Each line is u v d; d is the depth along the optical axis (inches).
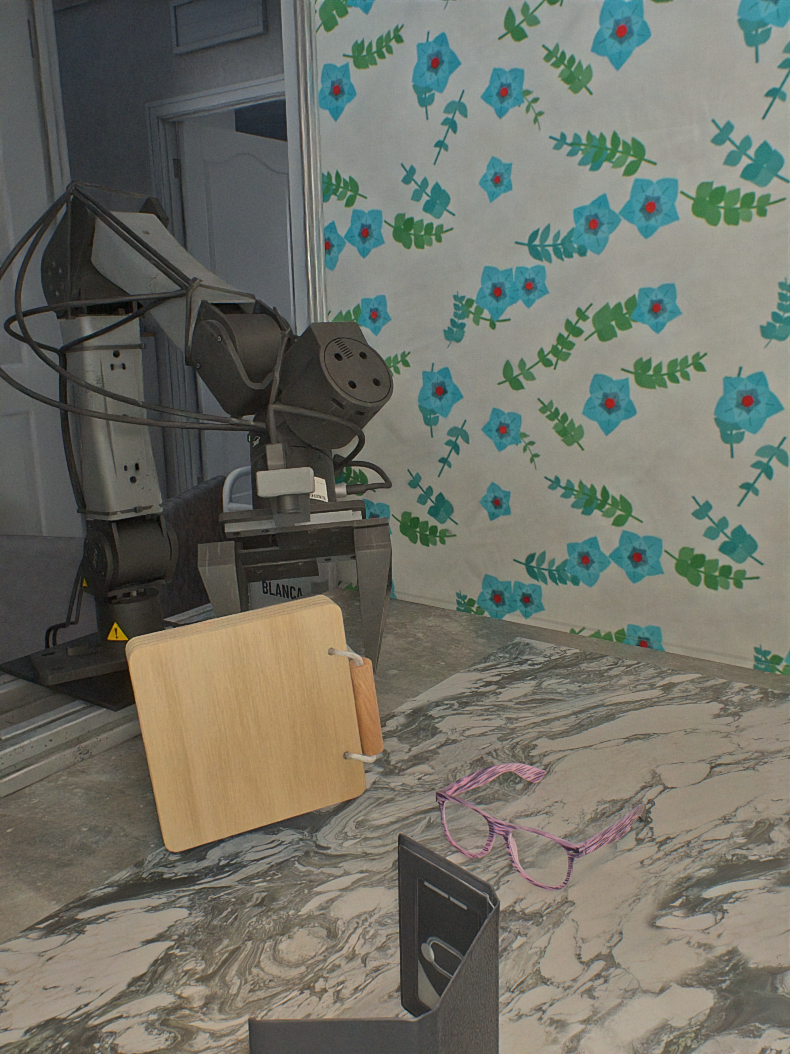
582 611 44.50
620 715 35.83
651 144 38.46
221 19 165.47
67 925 24.29
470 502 47.04
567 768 31.80
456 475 47.22
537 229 42.09
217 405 197.57
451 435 46.93
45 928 24.20
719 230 37.54
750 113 36.08
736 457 38.86
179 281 28.65
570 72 39.86
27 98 96.60
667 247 38.87
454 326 45.61
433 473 48.03
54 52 100.46
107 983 22.15
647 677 39.43
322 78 47.36
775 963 22.30
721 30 36.13
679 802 29.50
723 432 38.98
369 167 46.73
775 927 23.57
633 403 41.02
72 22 187.98
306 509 25.10
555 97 40.45
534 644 43.60
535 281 42.63
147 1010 21.26
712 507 39.86
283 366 26.40
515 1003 21.17
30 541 65.31
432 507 48.49
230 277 196.74
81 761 33.26
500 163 42.54
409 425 48.34
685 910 24.27
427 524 48.89
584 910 24.34
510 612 46.91
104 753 33.81
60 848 27.85
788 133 35.45
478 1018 17.21
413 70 44.24
